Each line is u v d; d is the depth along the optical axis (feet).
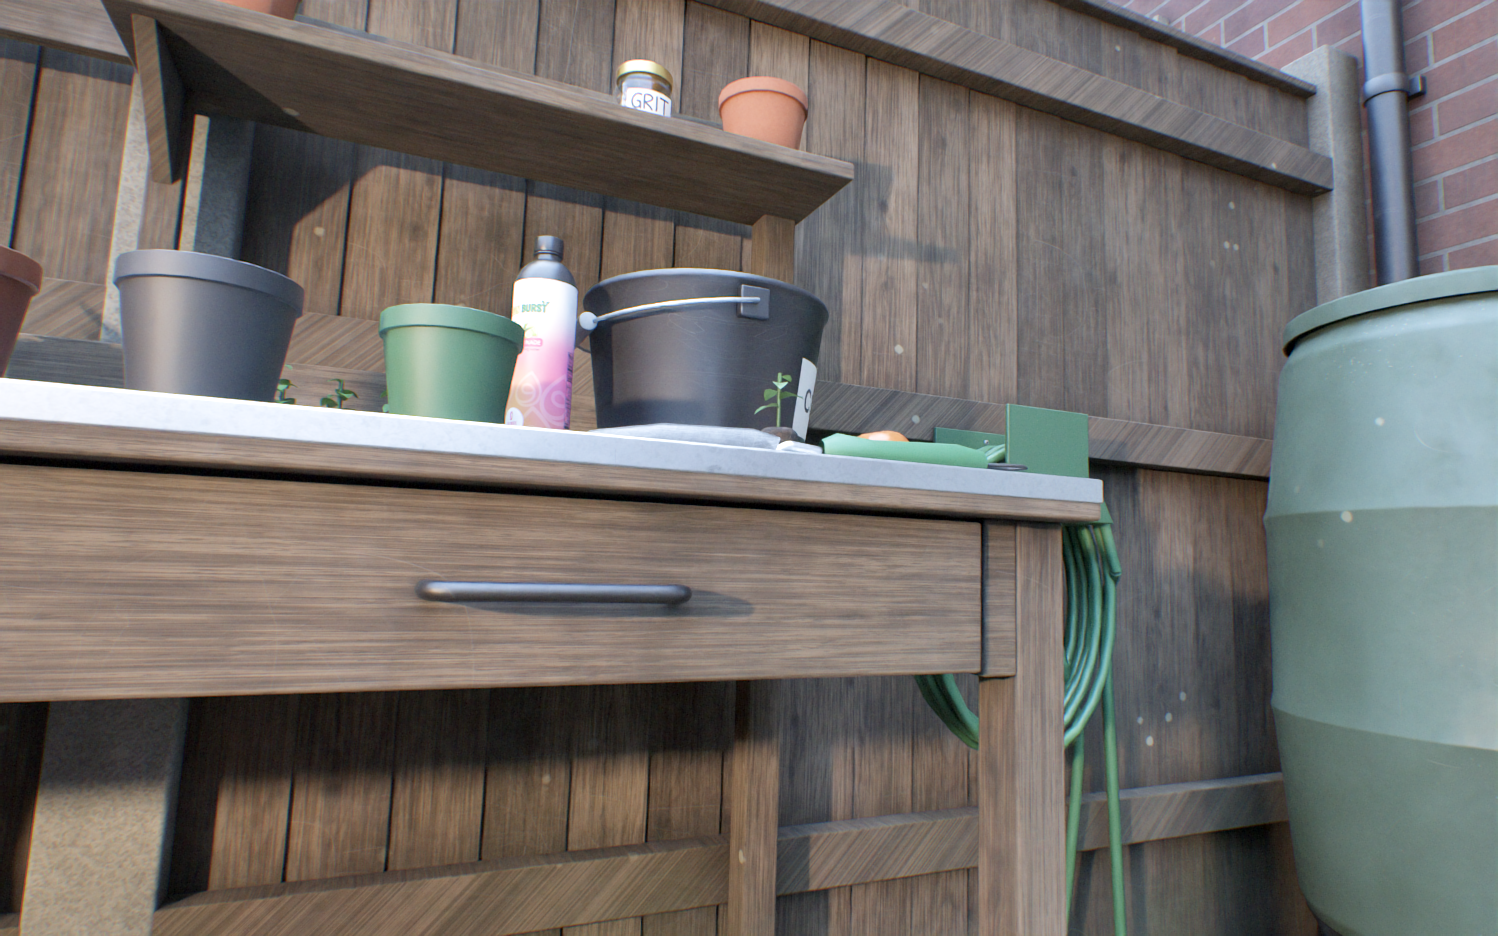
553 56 3.662
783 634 1.704
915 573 1.850
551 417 2.341
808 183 3.302
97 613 1.248
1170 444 4.781
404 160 3.357
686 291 2.483
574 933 3.336
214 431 1.268
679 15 3.923
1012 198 4.666
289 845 2.973
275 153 3.173
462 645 1.452
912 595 1.841
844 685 3.931
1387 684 3.625
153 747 2.707
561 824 3.345
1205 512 5.066
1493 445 3.474
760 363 2.540
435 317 1.722
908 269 4.324
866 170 4.293
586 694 3.449
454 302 3.387
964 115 4.582
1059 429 3.817
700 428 1.841
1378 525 3.709
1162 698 4.773
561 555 1.537
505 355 1.824
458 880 3.040
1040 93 4.640
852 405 3.932
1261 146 5.398
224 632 1.311
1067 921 4.088
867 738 3.965
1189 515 4.993
